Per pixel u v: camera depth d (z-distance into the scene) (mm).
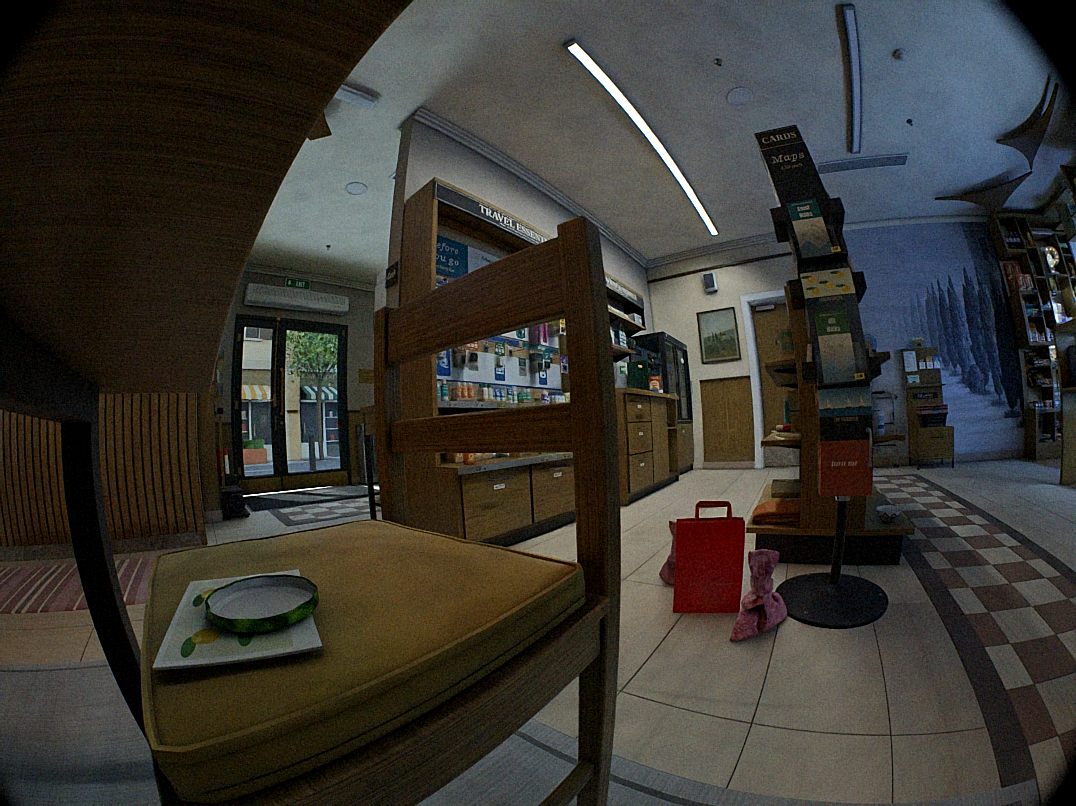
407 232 1901
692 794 369
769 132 841
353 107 1761
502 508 1843
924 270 2366
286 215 2857
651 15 1131
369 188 2772
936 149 1218
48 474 874
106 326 170
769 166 874
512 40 1393
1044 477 902
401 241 1939
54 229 56
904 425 2752
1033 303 1216
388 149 2300
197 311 207
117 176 60
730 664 721
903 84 848
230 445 3522
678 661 785
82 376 259
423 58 1462
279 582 238
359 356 4926
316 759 114
